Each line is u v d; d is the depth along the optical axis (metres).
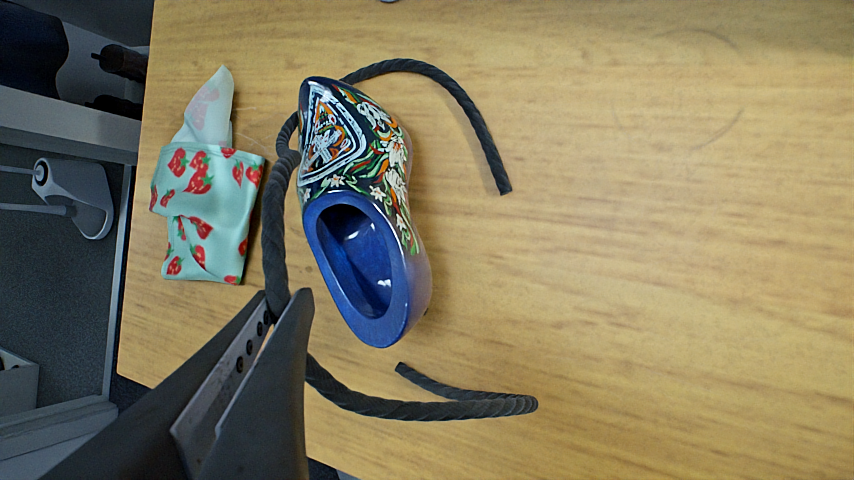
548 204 0.271
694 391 0.239
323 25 0.339
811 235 0.218
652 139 0.247
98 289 1.681
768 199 0.225
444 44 0.298
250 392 0.105
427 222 0.304
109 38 1.422
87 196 1.563
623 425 0.254
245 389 0.107
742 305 0.230
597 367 0.259
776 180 0.224
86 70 1.391
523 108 0.277
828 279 0.216
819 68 0.217
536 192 0.273
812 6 0.218
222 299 0.383
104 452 0.090
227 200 0.363
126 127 0.675
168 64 0.411
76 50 1.360
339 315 0.333
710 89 0.235
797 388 0.221
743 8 0.229
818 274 0.217
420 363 0.306
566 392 0.266
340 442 0.333
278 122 0.357
